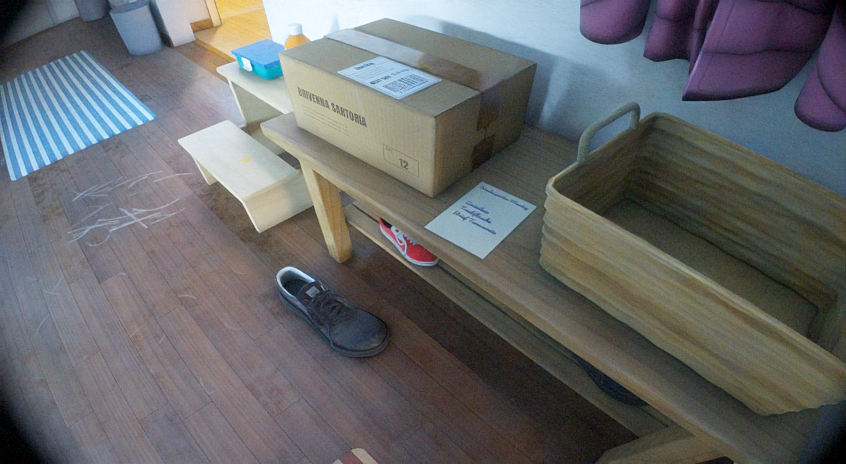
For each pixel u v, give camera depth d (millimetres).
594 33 453
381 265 1019
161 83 1714
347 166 615
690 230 520
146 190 1203
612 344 414
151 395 764
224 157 1045
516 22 624
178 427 723
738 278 469
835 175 434
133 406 745
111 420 720
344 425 745
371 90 497
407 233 544
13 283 936
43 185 1217
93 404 739
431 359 845
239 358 834
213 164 1024
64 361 799
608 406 635
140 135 1419
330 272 1000
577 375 673
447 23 720
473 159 588
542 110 696
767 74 379
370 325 841
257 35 2105
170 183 1228
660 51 429
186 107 1558
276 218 1095
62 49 2093
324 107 594
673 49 433
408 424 750
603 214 544
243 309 919
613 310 428
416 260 823
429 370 828
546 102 681
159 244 1051
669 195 520
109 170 1272
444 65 547
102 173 1261
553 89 655
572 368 682
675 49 434
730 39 330
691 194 497
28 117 1527
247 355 839
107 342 841
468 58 569
